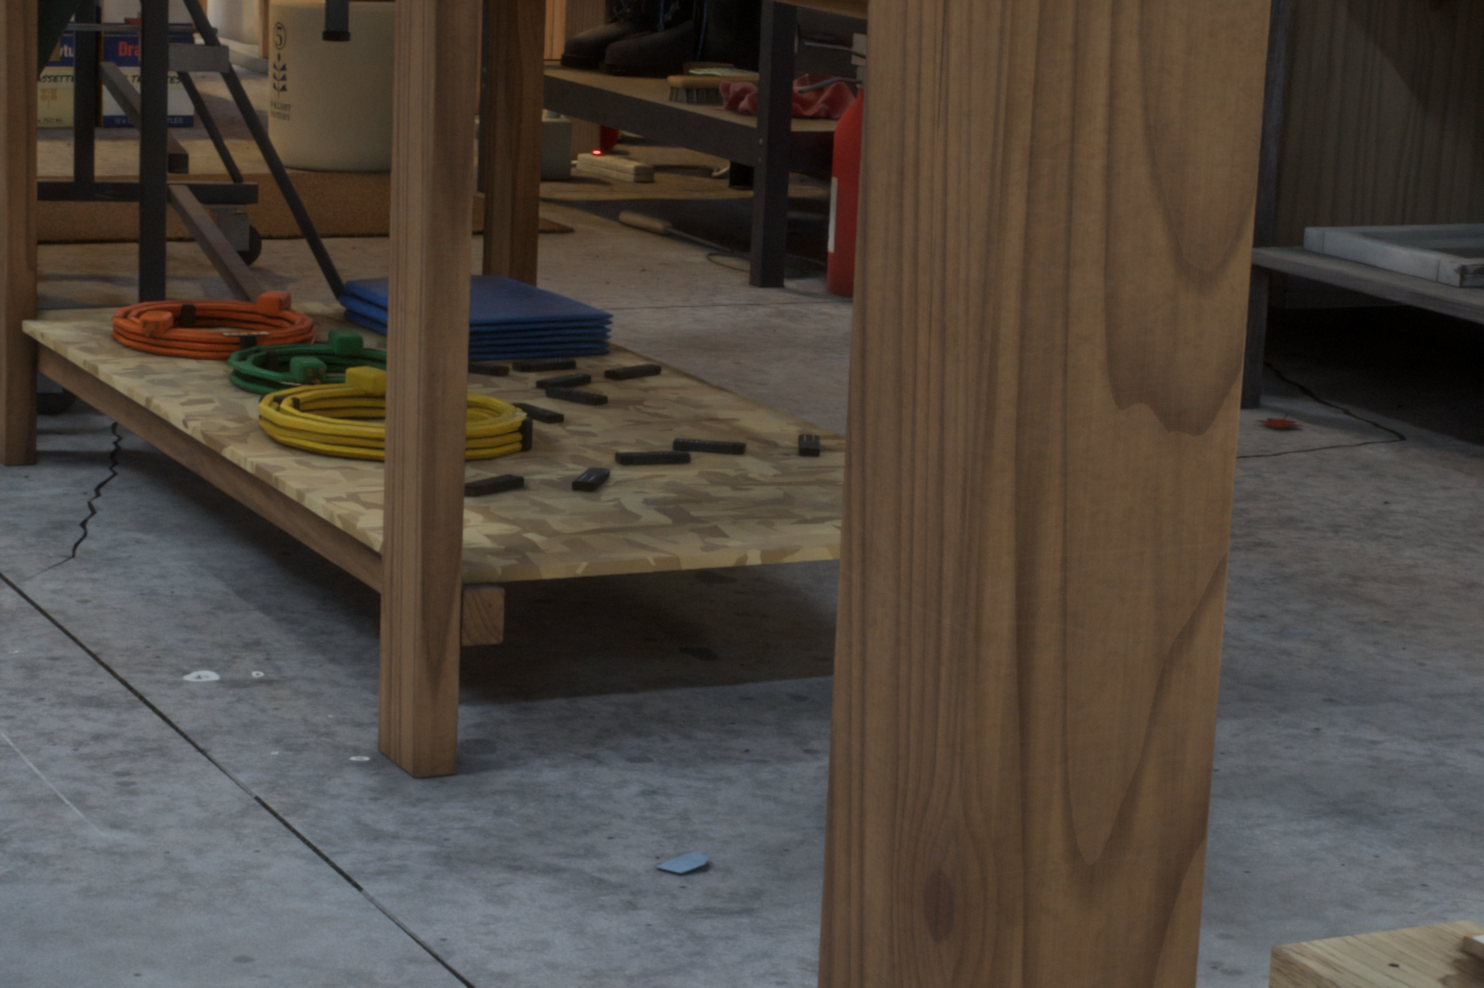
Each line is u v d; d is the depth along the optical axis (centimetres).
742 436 352.5
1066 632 165.1
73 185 552.0
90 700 308.8
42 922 251.0
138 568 358.2
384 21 685.0
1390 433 464.6
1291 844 282.9
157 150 431.0
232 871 264.2
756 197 565.8
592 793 288.1
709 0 649.2
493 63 428.1
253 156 711.7
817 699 320.1
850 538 173.6
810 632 344.5
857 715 173.9
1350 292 485.1
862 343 171.4
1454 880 275.5
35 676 315.8
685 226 636.1
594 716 311.0
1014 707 164.7
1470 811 294.3
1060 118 159.1
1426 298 438.1
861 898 174.6
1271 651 345.3
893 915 171.6
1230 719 319.7
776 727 310.2
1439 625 359.2
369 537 302.0
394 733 293.3
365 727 304.3
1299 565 383.8
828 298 558.8
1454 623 360.4
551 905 259.8
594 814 282.4
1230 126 163.3
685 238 620.3
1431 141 490.6
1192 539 167.2
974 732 164.0
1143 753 168.5
